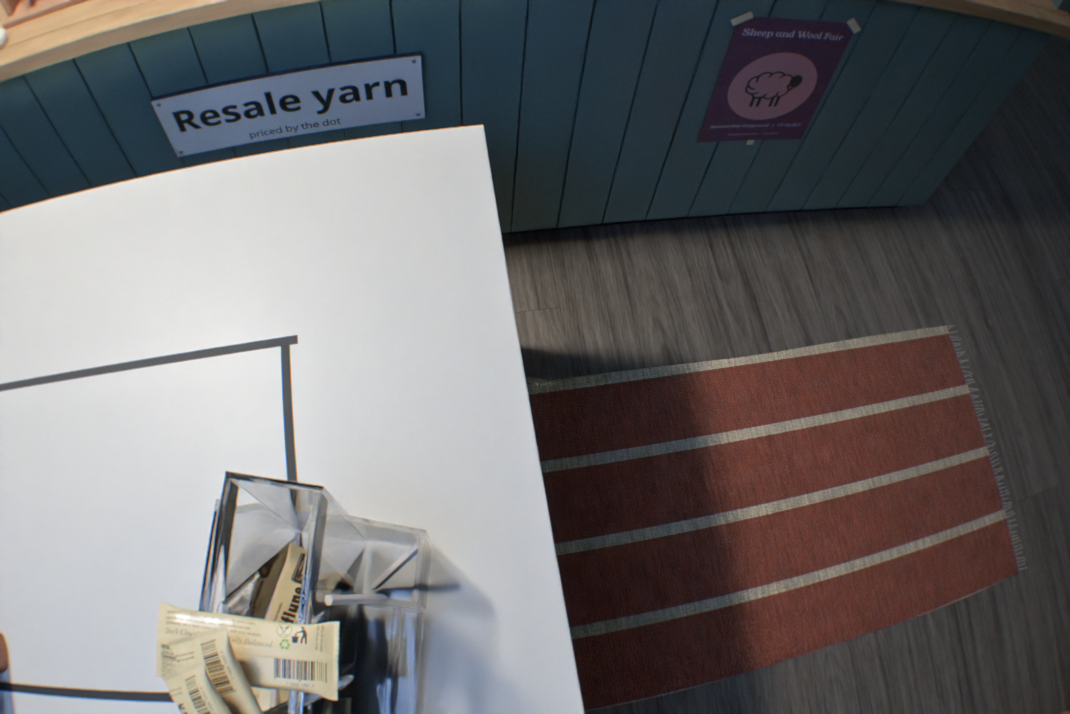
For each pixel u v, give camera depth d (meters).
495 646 0.746
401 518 0.797
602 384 1.699
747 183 1.731
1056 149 2.294
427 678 0.724
